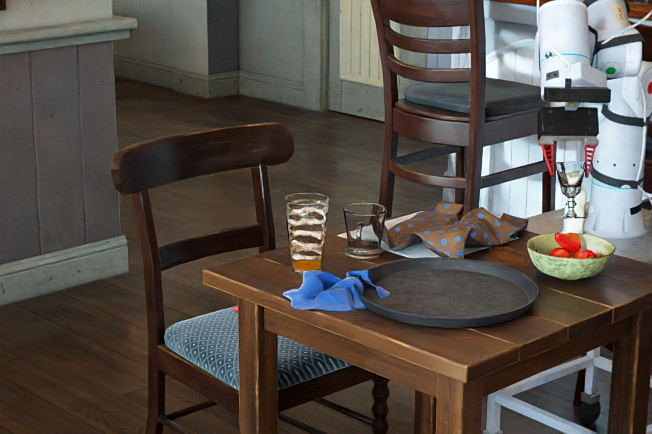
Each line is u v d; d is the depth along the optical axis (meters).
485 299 2.583
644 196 4.397
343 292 2.578
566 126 2.670
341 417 3.865
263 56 8.156
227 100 8.162
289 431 3.775
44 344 4.384
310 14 7.765
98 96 4.853
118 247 5.036
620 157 3.280
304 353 3.023
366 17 7.532
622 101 3.241
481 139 4.161
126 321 4.590
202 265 5.164
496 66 4.735
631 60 2.783
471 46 4.048
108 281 4.980
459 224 2.833
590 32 2.800
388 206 4.469
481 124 4.144
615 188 3.303
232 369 2.961
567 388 4.071
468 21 4.025
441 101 4.267
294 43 7.936
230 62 8.286
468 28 4.838
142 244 3.179
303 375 2.988
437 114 4.206
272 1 8.005
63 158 4.804
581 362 3.737
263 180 3.376
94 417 3.855
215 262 5.200
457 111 4.236
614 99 3.251
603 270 2.768
